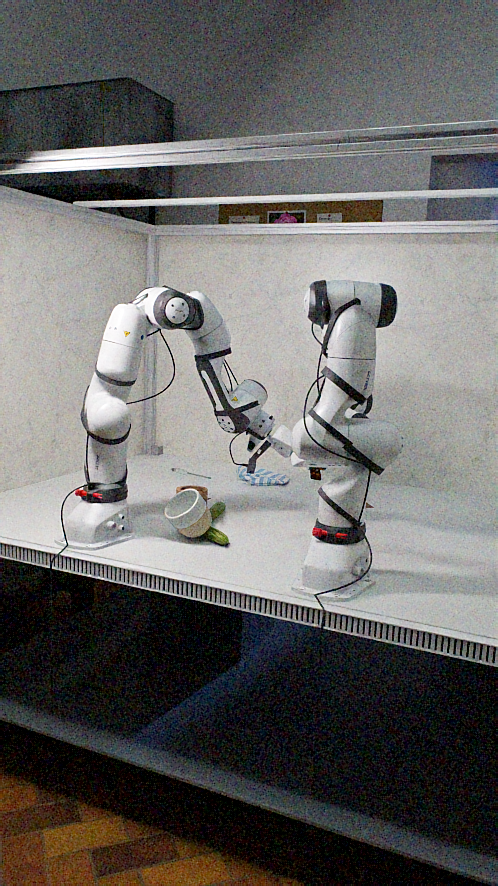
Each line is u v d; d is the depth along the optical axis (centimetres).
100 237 273.3
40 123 411.0
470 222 248.9
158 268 305.8
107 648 254.8
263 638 267.7
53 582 322.5
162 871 183.5
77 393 271.0
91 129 398.0
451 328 260.4
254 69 409.7
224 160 154.2
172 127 430.1
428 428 268.9
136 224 287.6
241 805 209.7
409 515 232.4
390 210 390.3
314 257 277.5
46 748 233.0
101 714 212.6
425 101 375.2
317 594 157.1
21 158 172.8
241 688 231.1
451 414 264.7
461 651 143.0
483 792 184.3
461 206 518.9
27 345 243.3
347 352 158.1
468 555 193.8
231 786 182.4
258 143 148.1
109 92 390.2
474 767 194.7
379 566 181.7
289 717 215.4
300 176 407.8
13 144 420.7
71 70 458.3
